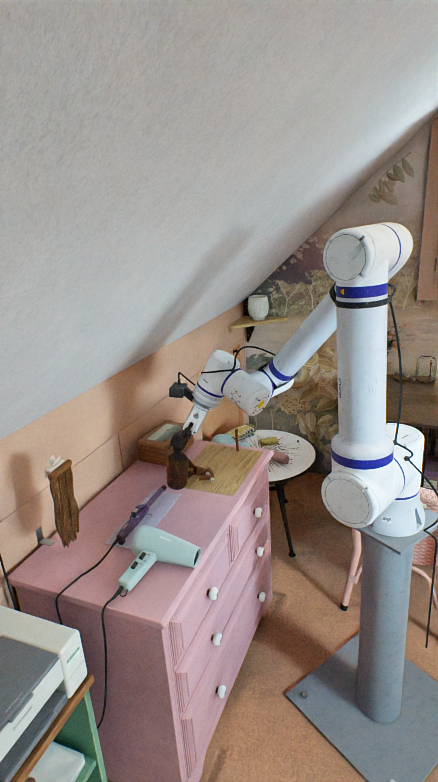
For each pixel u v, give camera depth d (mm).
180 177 780
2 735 969
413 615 2178
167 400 2283
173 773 1479
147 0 425
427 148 2450
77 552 1511
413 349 2809
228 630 1733
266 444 2732
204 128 700
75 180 570
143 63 488
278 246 2214
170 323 1829
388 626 1585
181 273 1309
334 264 1101
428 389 2621
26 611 1482
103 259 830
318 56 787
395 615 1570
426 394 2559
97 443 1812
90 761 1294
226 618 1682
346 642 2067
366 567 1567
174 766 1464
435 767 1615
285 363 1502
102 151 561
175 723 1402
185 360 2422
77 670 1171
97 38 418
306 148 1186
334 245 1087
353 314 1125
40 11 359
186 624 1374
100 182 614
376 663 1654
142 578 1387
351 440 1233
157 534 1430
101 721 1448
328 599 2289
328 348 2997
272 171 1135
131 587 1335
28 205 544
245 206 1217
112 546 1479
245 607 1874
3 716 981
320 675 1920
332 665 1957
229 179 961
